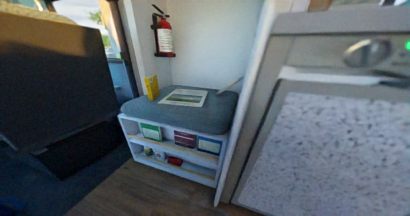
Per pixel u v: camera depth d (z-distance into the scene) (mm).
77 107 582
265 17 196
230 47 761
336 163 307
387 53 194
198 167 738
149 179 698
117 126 1183
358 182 314
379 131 245
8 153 489
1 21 340
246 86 257
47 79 459
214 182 636
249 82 250
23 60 396
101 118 758
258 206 513
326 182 345
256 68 246
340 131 268
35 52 412
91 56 561
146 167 770
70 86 530
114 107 767
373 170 286
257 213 562
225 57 798
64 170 673
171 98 662
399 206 310
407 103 210
